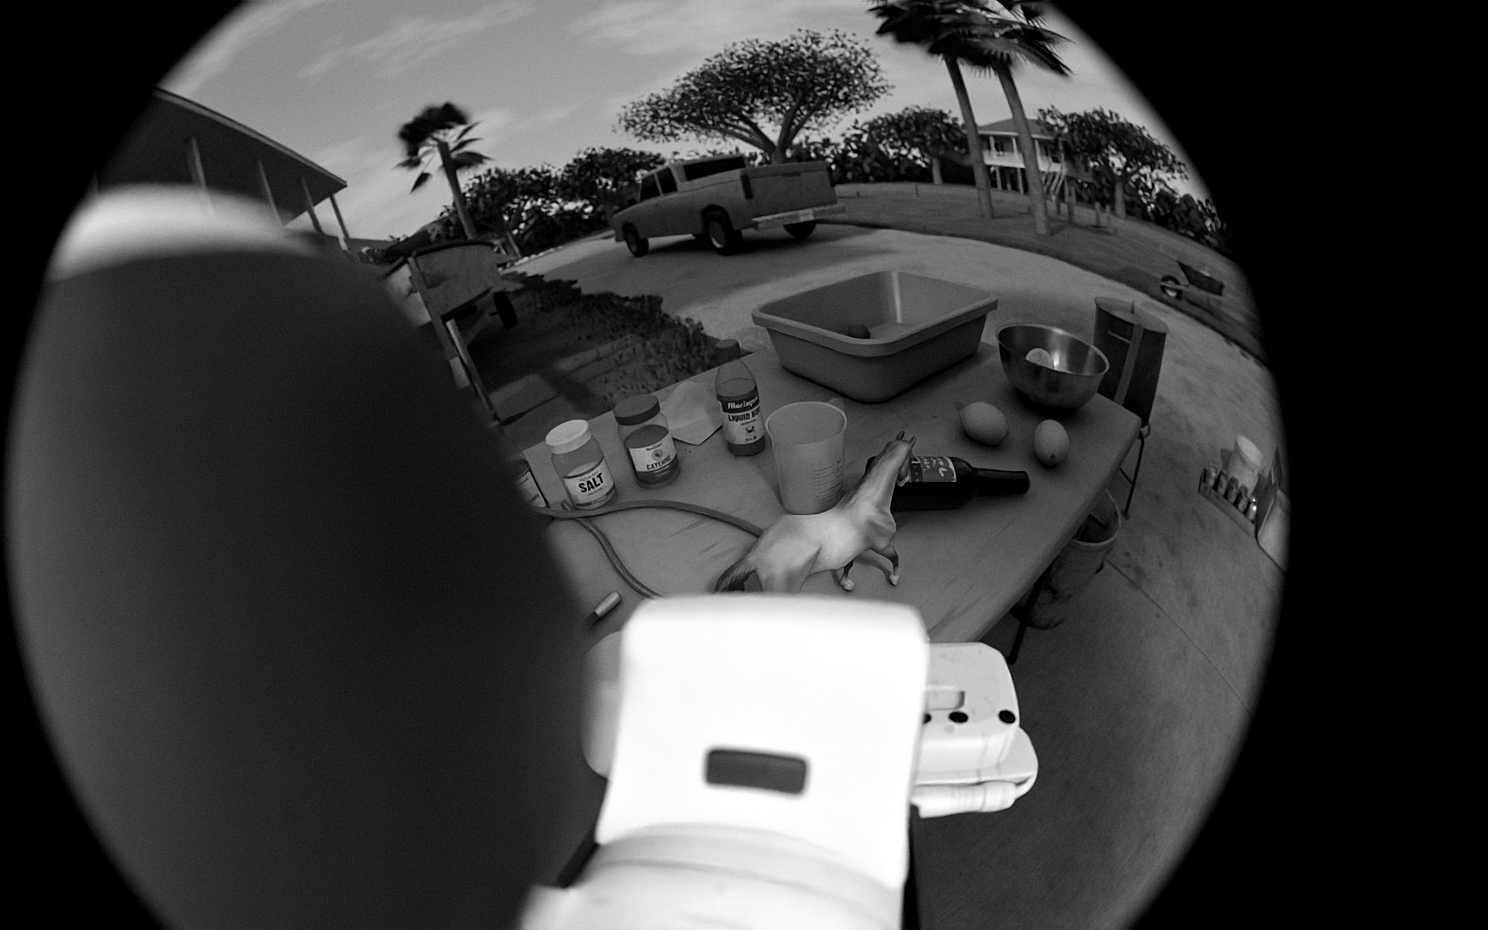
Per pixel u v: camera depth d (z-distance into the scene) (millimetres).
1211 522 678
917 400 638
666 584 500
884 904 57
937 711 128
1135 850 280
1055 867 414
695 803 80
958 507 447
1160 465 1009
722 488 606
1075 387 418
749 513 552
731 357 566
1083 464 411
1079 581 736
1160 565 763
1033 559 354
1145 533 876
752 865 65
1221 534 612
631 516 614
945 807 98
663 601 98
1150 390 740
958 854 580
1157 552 799
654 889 64
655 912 59
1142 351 694
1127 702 582
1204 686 400
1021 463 459
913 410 620
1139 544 867
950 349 646
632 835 84
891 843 63
